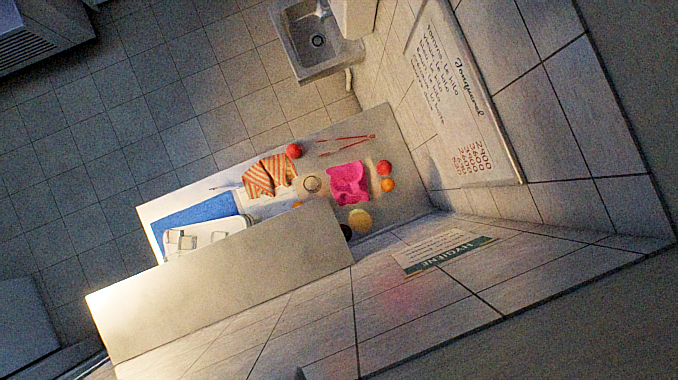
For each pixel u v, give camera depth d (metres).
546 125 0.603
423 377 0.396
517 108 0.666
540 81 0.572
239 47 2.570
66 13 2.237
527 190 0.754
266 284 1.161
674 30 0.354
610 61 0.440
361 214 1.554
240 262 1.163
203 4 2.577
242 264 1.163
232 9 2.576
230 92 2.563
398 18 1.081
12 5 1.834
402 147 1.651
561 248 0.576
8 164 2.555
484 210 1.043
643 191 0.464
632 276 0.420
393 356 0.458
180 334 1.158
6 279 2.538
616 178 0.500
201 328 1.168
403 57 1.187
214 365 0.728
